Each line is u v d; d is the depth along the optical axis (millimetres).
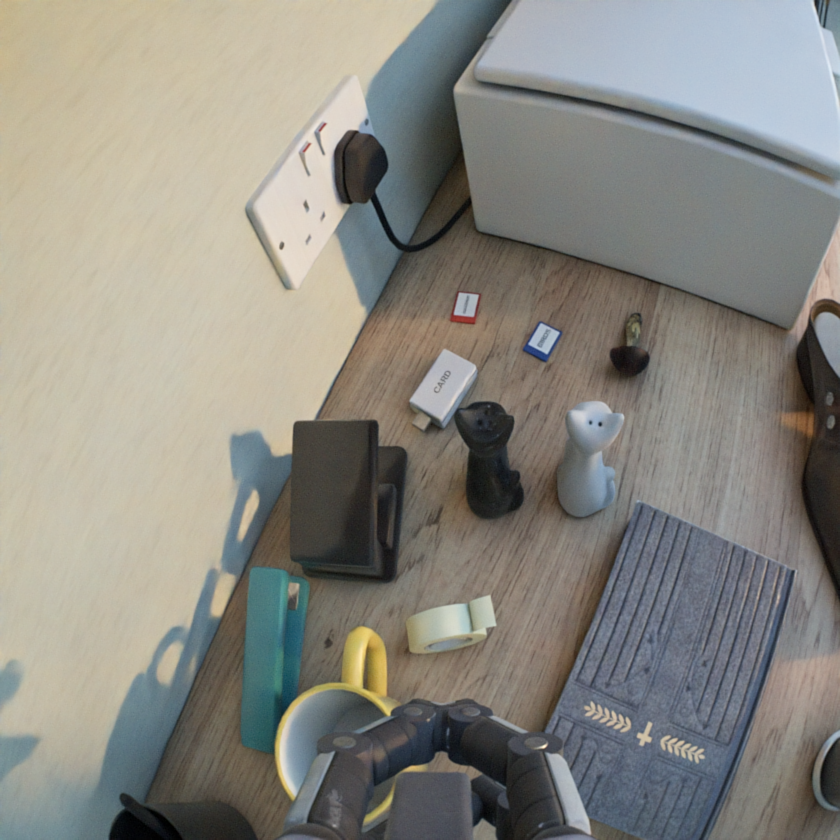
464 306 538
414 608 431
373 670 385
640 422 456
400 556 450
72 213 240
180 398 356
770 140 329
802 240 374
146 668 378
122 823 304
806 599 362
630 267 510
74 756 312
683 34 396
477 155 487
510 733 168
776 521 395
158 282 311
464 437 370
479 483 415
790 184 342
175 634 404
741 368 456
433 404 483
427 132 561
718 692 320
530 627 407
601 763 320
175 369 345
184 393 358
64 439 273
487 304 536
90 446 293
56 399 262
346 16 382
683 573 361
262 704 383
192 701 427
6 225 205
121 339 296
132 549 344
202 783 395
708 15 408
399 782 93
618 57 389
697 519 412
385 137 492
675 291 503
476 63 414
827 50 377
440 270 565
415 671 409
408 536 456
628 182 431
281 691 394
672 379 466
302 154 380
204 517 409
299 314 456
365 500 412
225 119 316
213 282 355
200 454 389
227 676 432
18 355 232
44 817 283
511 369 502
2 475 237
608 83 375
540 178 476
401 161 531
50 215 227
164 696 404
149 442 339
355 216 488
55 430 266
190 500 390
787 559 380
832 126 323
